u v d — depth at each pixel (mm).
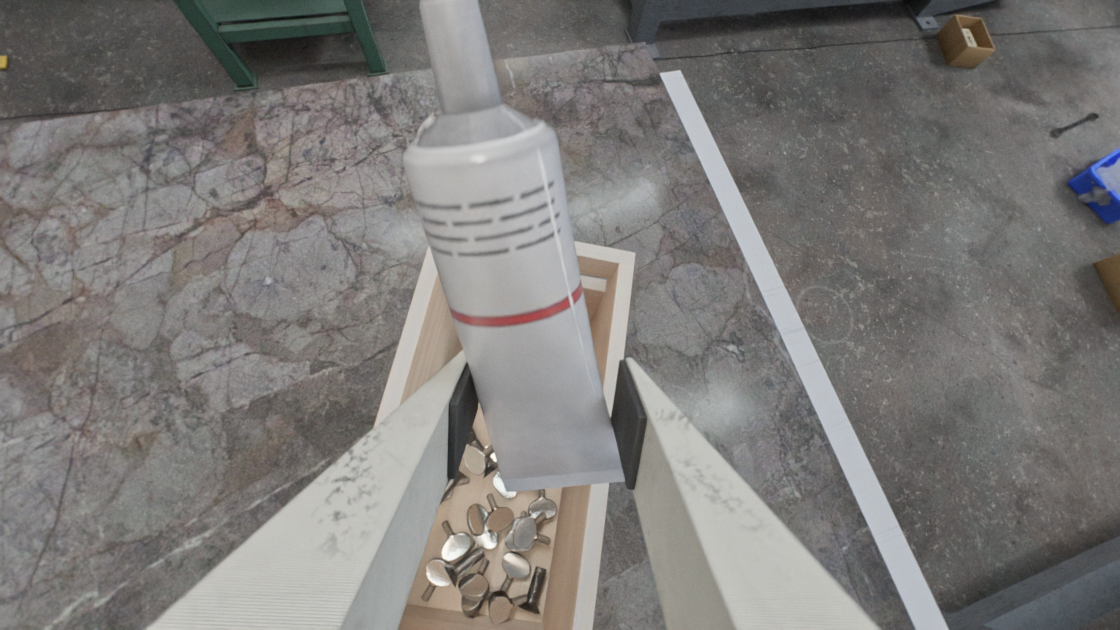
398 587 68
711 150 505
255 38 1359
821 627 52
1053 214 1744
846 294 1501
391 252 414
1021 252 1657
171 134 427
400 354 234
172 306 374
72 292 368
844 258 1550
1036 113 1936
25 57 1428
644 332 417
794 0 1762
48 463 325
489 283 79
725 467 81
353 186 432
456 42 65
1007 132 1871
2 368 342
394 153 450
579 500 252
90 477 326
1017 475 1355
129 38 1500
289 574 51
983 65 2003
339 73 1556
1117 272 1614
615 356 248
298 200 420
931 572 1228
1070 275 1649
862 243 1581
